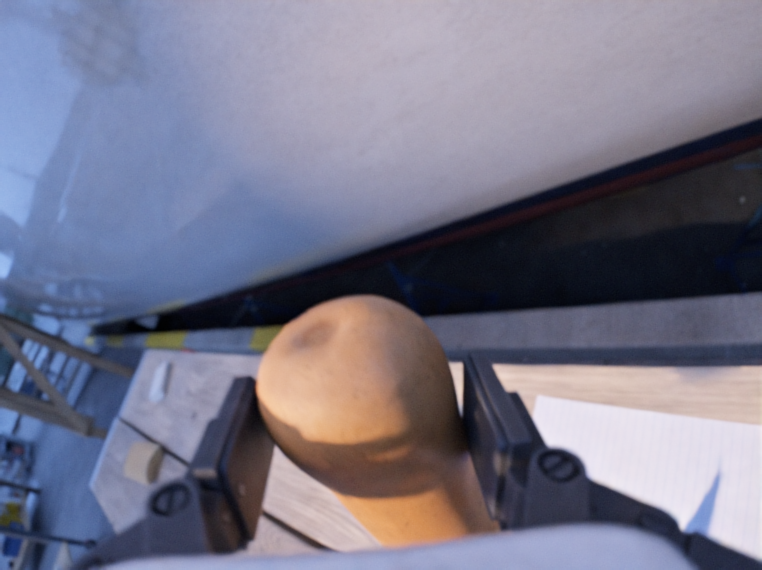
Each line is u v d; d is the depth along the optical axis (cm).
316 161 62.8
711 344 74.0
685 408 29.3
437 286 297.4
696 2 33.0
